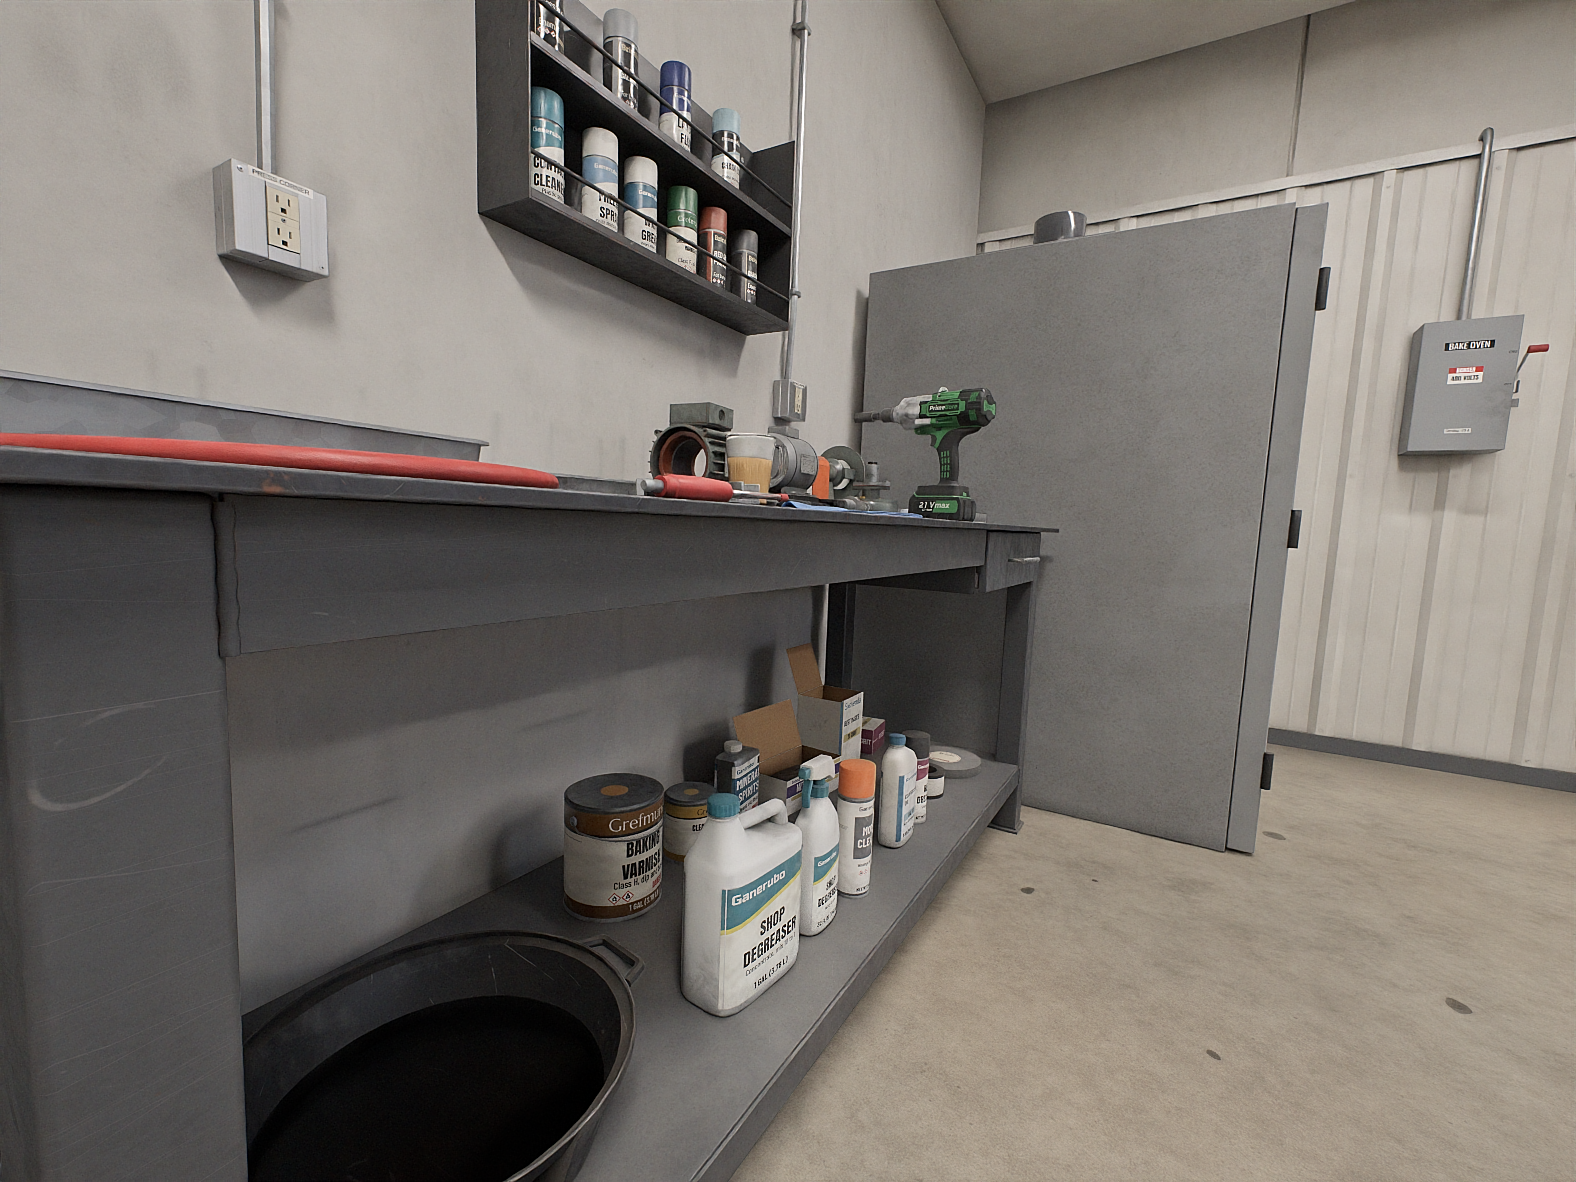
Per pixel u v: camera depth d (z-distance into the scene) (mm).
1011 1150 964
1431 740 2699
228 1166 337
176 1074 315
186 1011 316
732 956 909
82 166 751
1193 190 3099
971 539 1347
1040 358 2058
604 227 1215
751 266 1657
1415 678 2706
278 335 918
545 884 1234
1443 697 2675
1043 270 2037
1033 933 1485
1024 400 2089
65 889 278
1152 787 1983
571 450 1357
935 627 2283
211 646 312
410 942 1055
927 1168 932
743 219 1646
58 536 268
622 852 1119
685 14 1528
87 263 760
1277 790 2399
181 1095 318
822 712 1844
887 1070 1096
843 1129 986
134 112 783
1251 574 1826
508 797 1299
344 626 360
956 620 2245
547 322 1283
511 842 1314
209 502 308
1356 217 2709
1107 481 1988
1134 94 3167
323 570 349
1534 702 2534
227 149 856
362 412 1017
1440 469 2632
